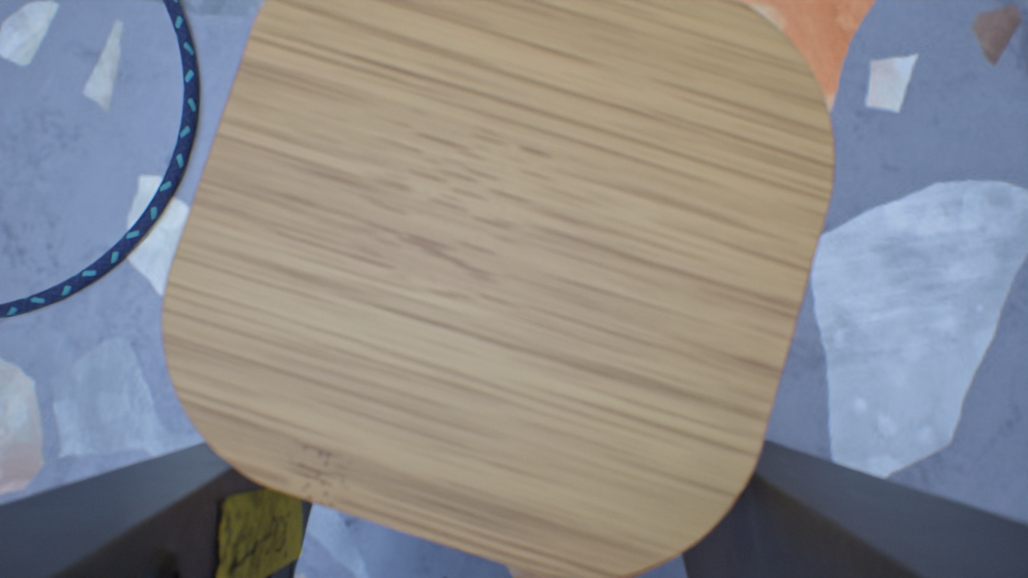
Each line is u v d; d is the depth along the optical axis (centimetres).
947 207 17.3
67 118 17.5
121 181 17.4
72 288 16.9
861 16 17.6
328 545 16.8
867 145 17.4
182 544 6.4
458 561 16.8
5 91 17.6
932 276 17.2
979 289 17.2
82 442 17.0
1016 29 17.6
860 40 17.6
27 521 5.6
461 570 16.8
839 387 17.0
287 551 9.6
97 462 17.0
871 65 17.5
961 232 17.2
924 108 17.5
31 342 17.2
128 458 17.0
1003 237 17.2
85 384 17.1
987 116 17.4
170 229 17.3
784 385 17.0
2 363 17.1
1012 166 17.4
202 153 17.5
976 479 16.9
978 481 16.9
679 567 16.8
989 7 17.6
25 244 17.3
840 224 17.3
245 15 17.7
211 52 17.6
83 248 17.3
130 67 17.6
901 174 17.3
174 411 17.0
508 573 16.8
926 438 16.9
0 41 17.7
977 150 17.4
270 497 8.9
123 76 17.6
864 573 5.3
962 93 17.5
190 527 6.6
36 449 17.0
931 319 17.1
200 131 17.5
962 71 17.5
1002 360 17.0
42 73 17.6
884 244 17.2
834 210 17.3
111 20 17.7
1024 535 5.4
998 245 17.2
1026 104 17.5
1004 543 5.3
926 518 5.9
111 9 17.7
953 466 16.9
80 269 17.3
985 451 16.9
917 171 17.4
